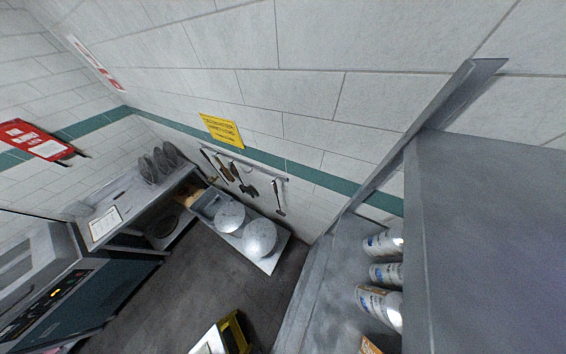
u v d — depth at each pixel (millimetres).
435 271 103
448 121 212
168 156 1502
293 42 242
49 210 1122
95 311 1182
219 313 1312
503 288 94
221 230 1171
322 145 381
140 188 1383
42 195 1068
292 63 268
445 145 185
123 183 1443
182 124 848
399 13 165
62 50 932
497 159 161
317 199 636
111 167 1346
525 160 156
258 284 1422
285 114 369
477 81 158
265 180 807
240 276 1485
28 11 803
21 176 967
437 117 199
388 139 278
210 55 356
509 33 139
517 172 148
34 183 1021
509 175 147
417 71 191
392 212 432
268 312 1278
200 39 336
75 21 597
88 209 1281
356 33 195
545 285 92
